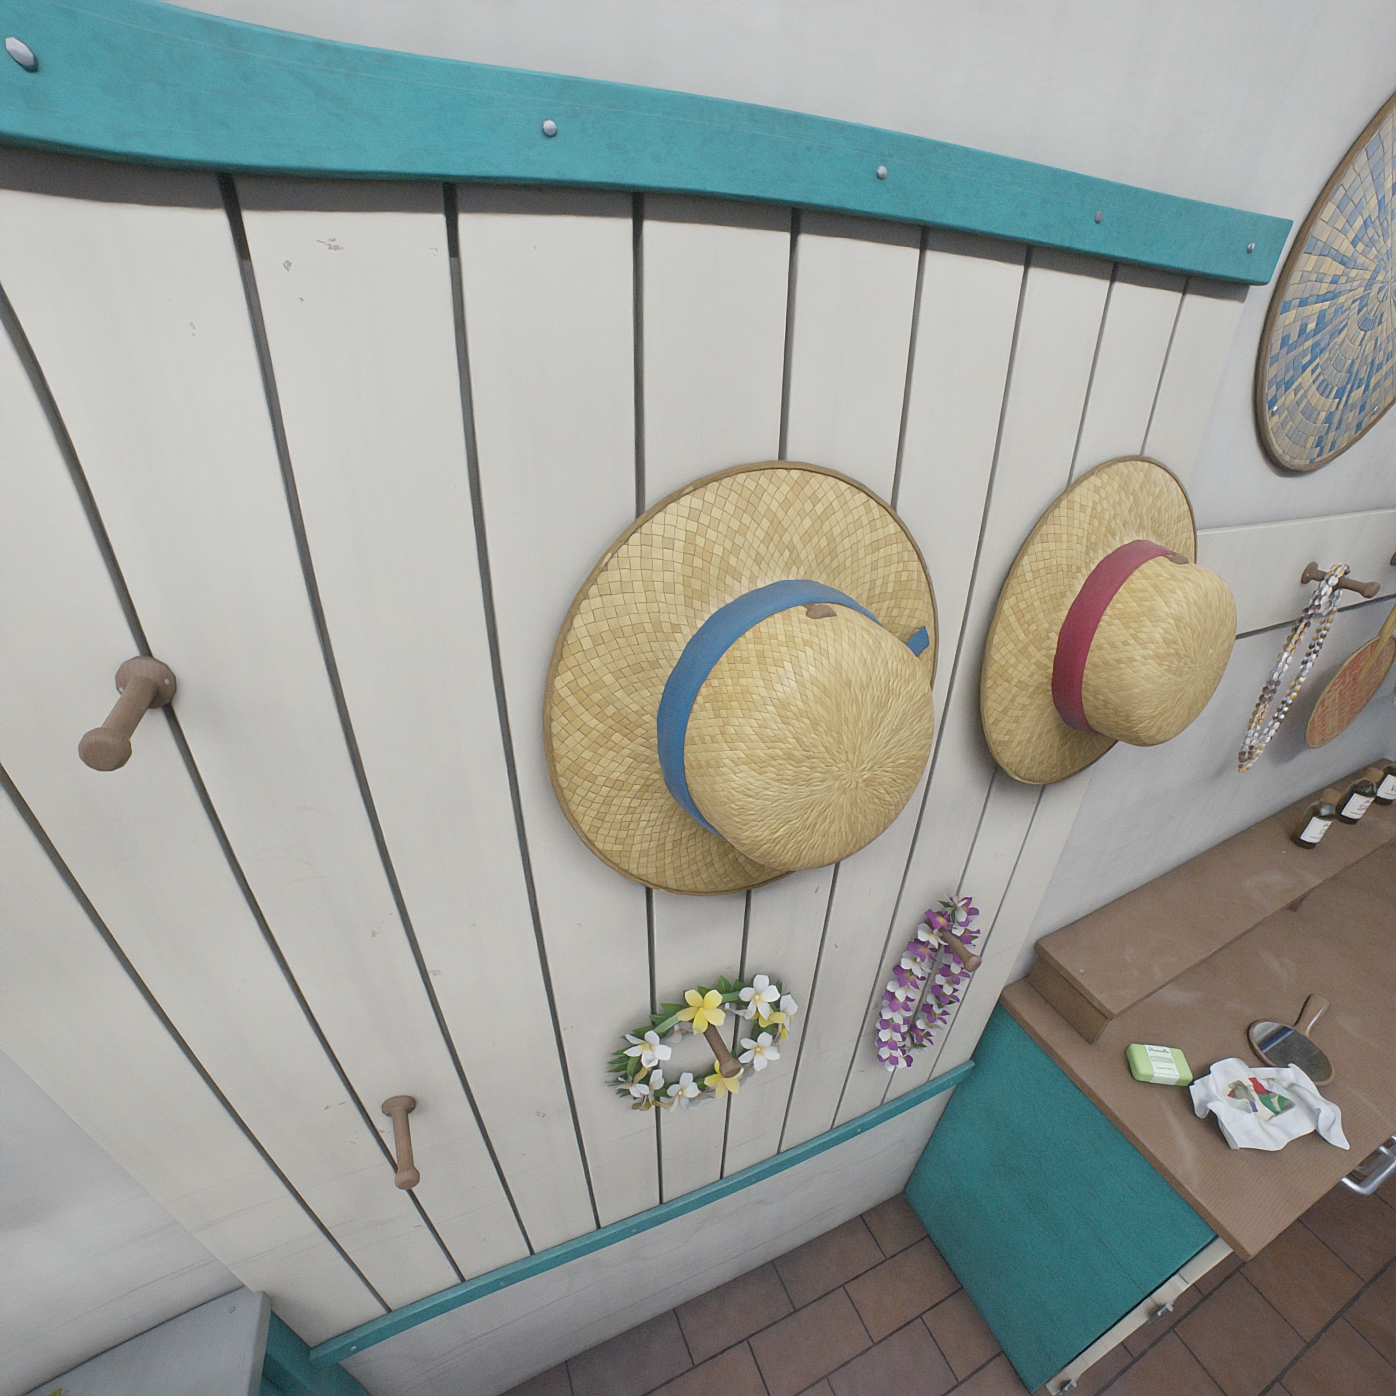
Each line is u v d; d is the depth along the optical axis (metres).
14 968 0.400
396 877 0.495
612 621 0.445
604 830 0.512
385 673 0.419
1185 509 0.654
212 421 0.316
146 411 0.301
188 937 0.443
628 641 0.453
